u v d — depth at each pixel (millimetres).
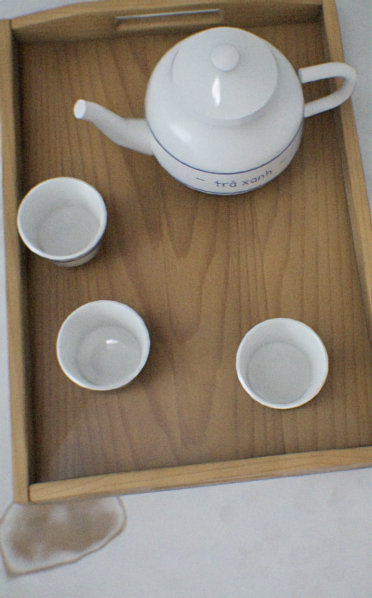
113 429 600
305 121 673
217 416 605
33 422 599
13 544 584
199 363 616
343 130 647
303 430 605
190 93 560
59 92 673
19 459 569
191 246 641
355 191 632
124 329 606
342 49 666
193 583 581
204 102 558
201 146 574
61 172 654
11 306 599
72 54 683
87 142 662
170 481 556
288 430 604
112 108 671
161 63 593
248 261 639
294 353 609
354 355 621
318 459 564
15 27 661
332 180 660
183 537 590
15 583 577
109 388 561
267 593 581
